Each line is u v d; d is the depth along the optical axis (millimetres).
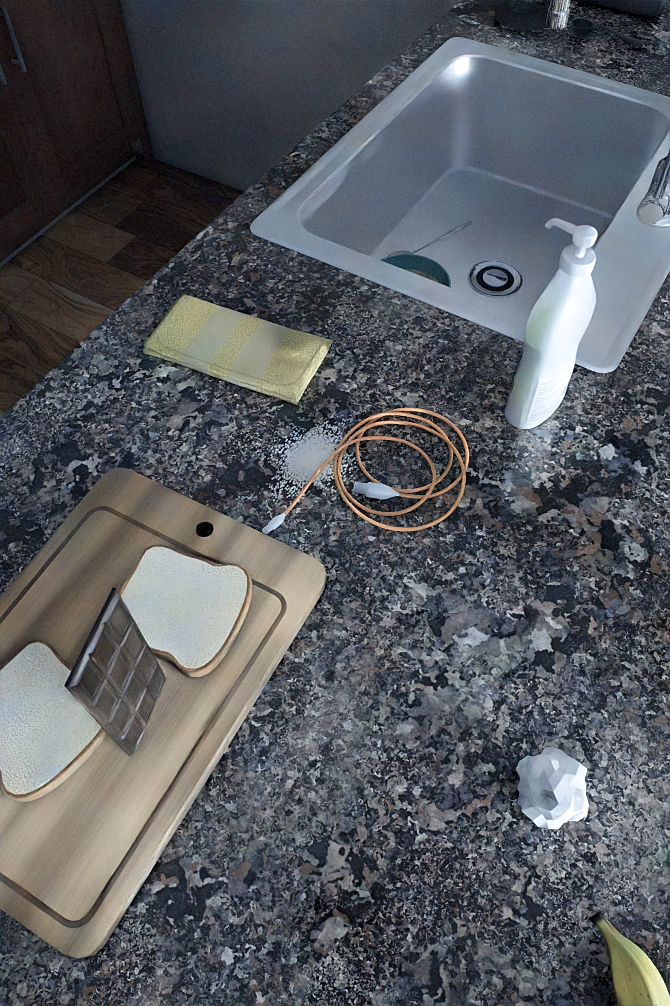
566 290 686
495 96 1293
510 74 1253
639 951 532
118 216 2493
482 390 856
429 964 556
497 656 687
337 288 951
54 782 607
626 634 695
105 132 2421
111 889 574
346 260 974
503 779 628
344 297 942
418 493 783
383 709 663
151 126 2551
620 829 604
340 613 713
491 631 700
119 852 588
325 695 671
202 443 824
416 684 674
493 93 1291
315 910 578
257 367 866
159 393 864
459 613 710
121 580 718
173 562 713
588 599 715
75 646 683
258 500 783
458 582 728
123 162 2629
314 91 2101
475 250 1287
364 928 571
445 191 1377
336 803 621
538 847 599
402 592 723
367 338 903
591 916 548
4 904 568
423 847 601
